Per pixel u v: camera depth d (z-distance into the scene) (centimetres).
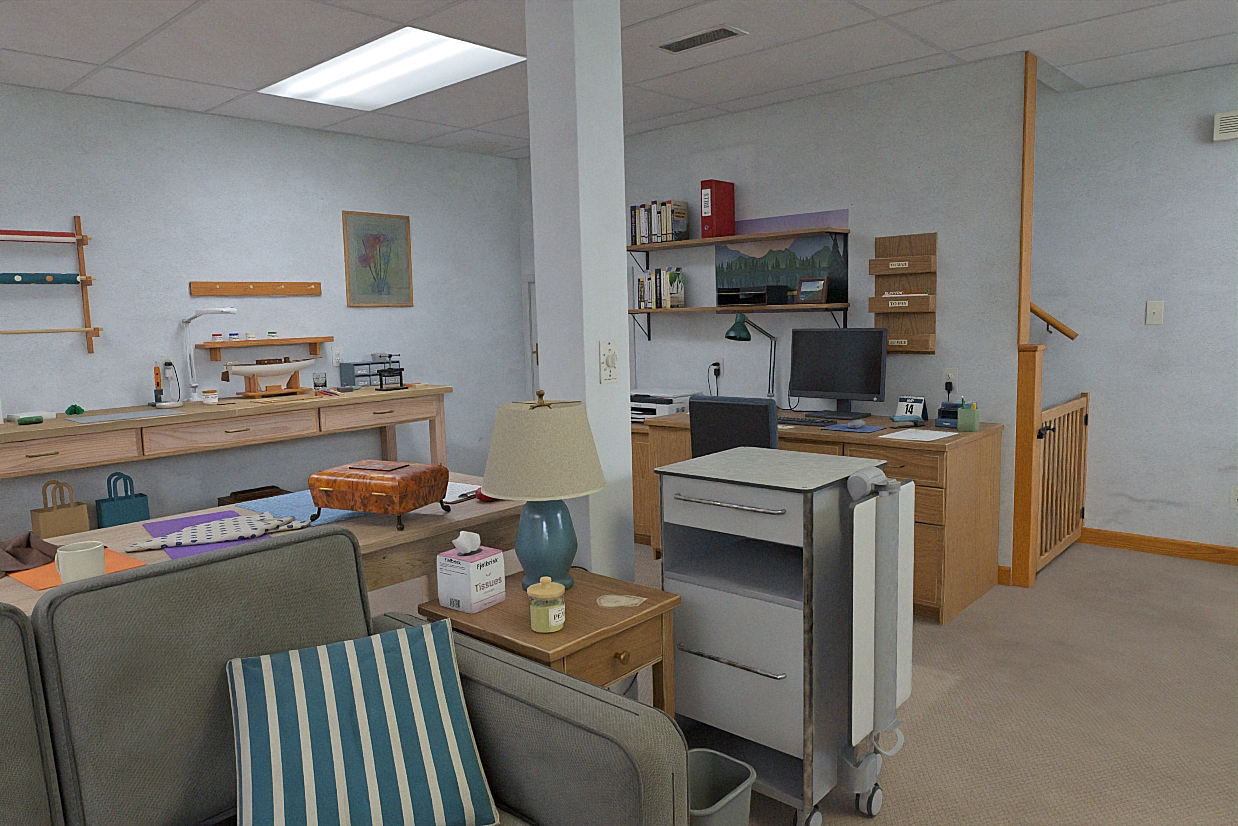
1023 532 374.9
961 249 379.3
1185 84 393.1
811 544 192.1
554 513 205.4
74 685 133.4
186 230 415.2
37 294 370.6
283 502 246.7
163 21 289.7
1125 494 428.2
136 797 137.2
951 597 340.0
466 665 162.6
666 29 313.7
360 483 214.4
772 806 217.6
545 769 143.4
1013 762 234.8
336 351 478.3
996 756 238.2
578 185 215.5
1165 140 400.7
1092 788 221.1
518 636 179.7
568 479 196.6
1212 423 400.3
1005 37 334.1
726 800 174.5
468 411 551.4
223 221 428.2
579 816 139.0
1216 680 280.7
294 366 434.8
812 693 196.8
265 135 441.5
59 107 372.4
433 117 442.4
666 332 498.2
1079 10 304.8
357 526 217.5
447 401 538.5
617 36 222.5
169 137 406.8
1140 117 406.5
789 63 362.4
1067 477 415.8
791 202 434.0
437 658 153.0
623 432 233.7
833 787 225.4
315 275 466.9
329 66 347.5
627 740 134.3
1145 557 415.6
